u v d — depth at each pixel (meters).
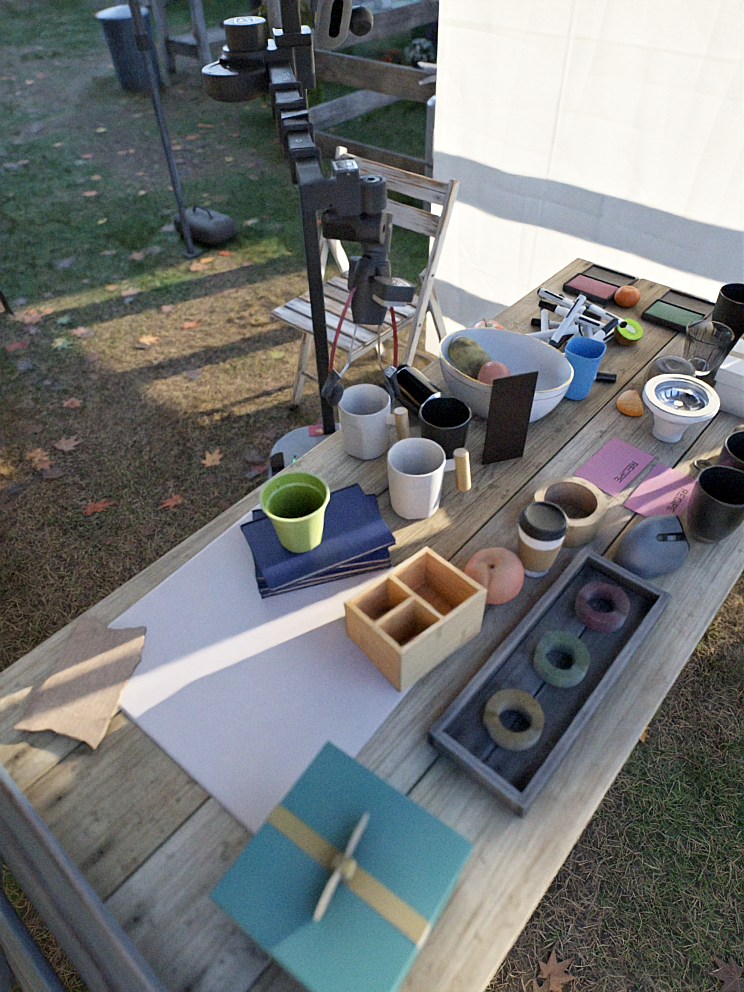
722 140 1.560
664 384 1.120
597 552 0.965
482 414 1.178
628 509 1.023
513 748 0.749
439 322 2.132
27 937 0.697
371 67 3.474
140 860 0.692
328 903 0.552
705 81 1.518
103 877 0.681
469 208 2.138
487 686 0.810
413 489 0.966
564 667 0.825
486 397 1.130
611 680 0.788
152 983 0.567
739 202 1.610
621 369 1.281
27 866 0.707
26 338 2.828
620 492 1.049
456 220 2.202
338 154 2.019
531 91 1.789
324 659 0.852
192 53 5.538
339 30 1.281
